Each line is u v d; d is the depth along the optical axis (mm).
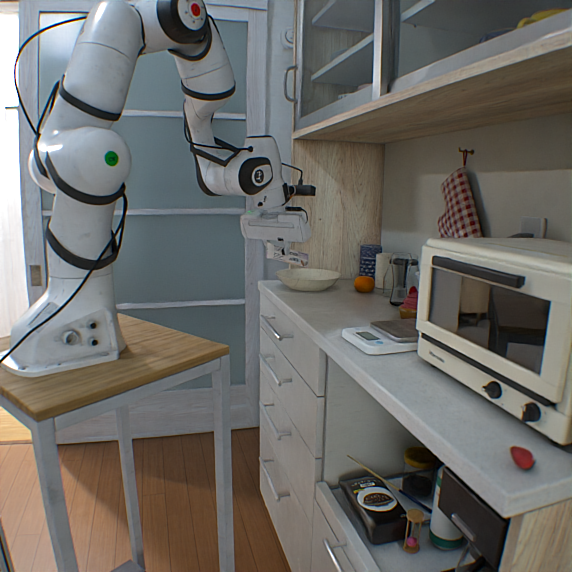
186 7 770
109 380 693
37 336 708
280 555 1486
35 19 1741
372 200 1614
